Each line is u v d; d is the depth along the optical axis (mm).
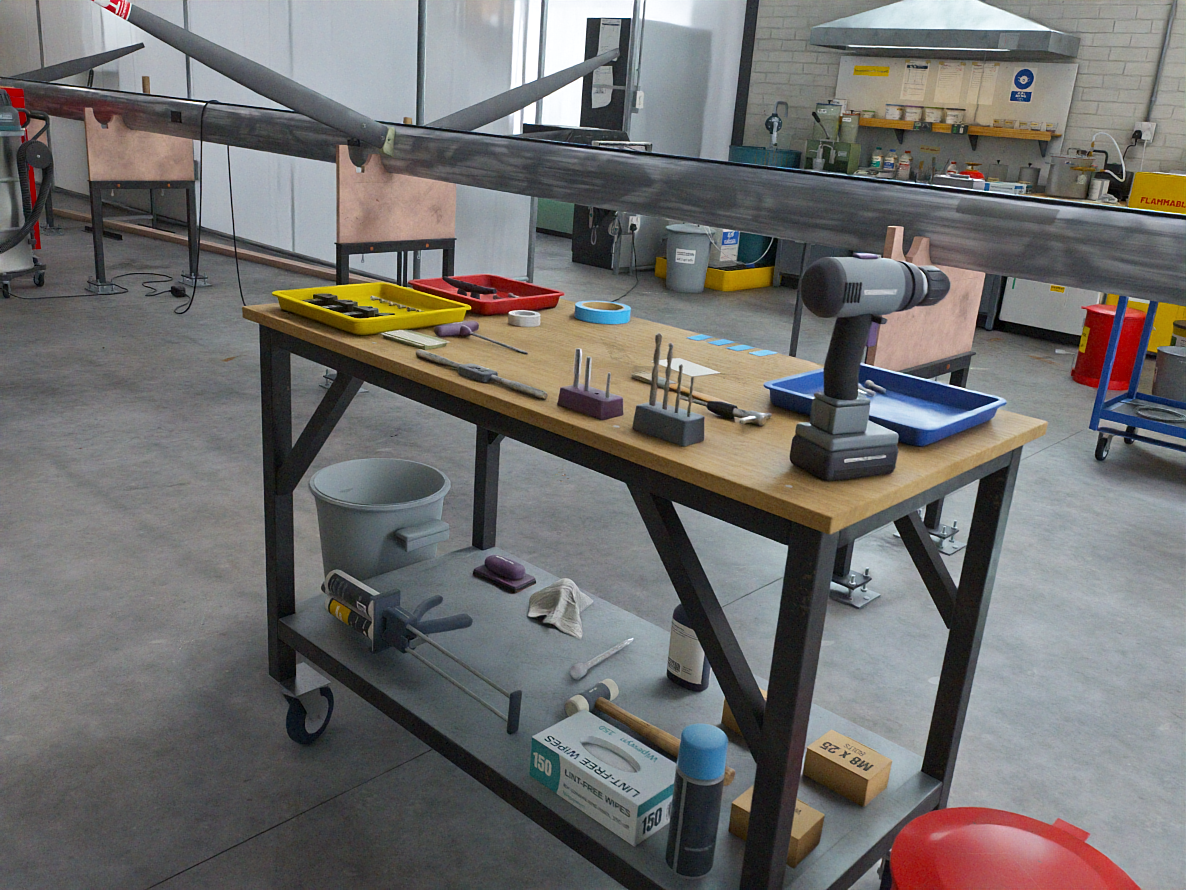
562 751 1545
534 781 1584
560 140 4590
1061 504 3851
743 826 1487
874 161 7874
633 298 7252
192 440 3807
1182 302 2453
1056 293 6757
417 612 1927
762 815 1244
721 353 1763
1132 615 2992
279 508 1936
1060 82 7011
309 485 2352
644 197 3470
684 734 1374
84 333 5180
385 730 2189
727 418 1394
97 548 2905
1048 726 2397
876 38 7314
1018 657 2701
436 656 1911
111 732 2112
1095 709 2484
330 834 1875
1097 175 6792
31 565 2778
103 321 5449
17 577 2709
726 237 7901
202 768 2025
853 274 1112
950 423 1344
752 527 1177
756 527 1173
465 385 1453
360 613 1938
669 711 1795
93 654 2385
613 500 3550
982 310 7076
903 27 7173
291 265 7269
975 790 2144
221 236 8407
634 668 1923
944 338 3058
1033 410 5132
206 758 2055
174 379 4534
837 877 1433
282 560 1972
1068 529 3610
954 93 7510
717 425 1359
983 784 2165
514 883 1793
